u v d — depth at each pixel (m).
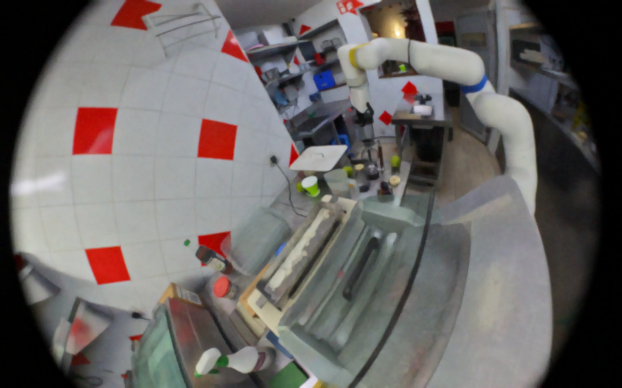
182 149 0.564
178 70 0.423
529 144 0.117
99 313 0.249
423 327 0.157
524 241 0.082
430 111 1.152
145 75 0.324
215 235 0.776
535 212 0.431
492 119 0.160
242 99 0.710
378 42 0.271
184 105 0.509
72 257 0.194
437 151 1.475
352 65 0.347
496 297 0.089
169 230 0.581
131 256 0.437
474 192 0.221
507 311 0.064
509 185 0.133
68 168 0.173
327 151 0.953
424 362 0.113
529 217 0.083
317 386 0.254
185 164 0.592
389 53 0.295
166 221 0.566
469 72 0.151
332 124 1.763
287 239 0.732
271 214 0.914
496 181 0.166
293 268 0.388
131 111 0.340
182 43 0.371
